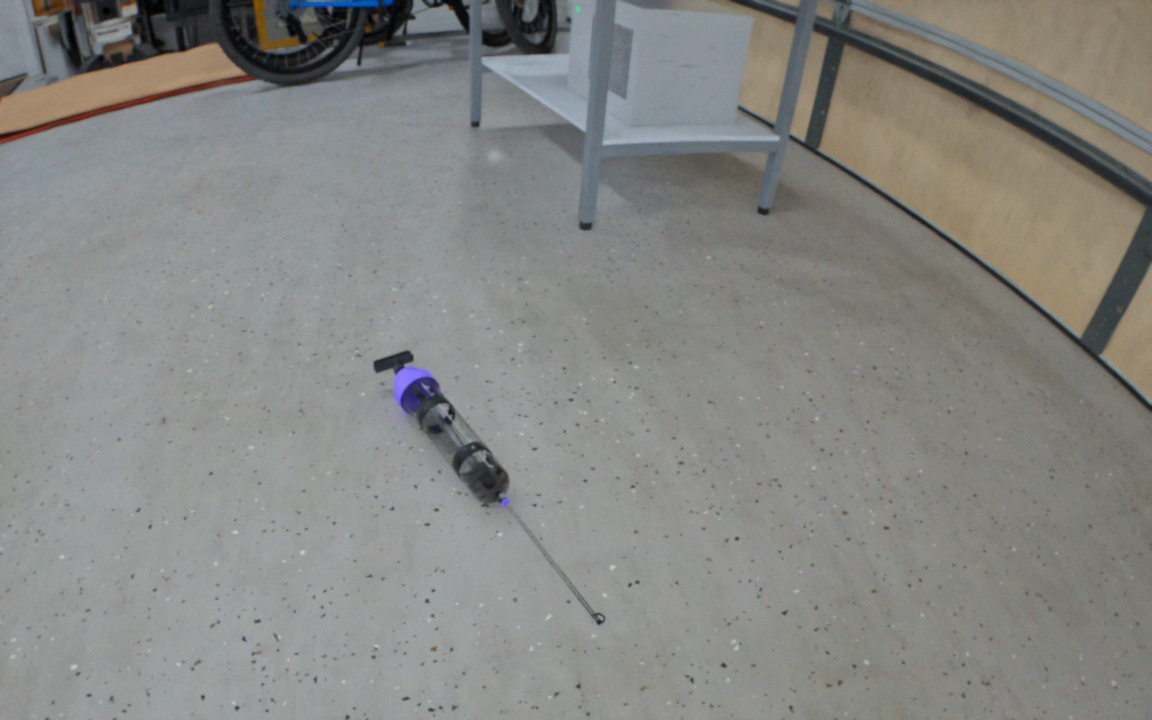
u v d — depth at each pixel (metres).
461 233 1.592
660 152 1.512
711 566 0.954
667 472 1.073
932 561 0.962
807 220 1.741
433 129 2.118
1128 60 1.021
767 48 2.181
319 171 1.876
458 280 1.442
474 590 0.924
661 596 0.921
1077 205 1.311
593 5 1.487
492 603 0.911
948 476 1.086
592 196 1.550
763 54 2.213
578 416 1.155
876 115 1.842
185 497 1.027
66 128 2.415
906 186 1.833
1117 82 1.074
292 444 1.104
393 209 1.685
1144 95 1.021
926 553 0.973
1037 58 1.252
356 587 0.924
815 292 1.471
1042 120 1.307
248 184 1.829
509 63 1.937
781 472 1.080
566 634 0.882
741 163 2.008
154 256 1.552
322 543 0.972
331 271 1.471
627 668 0.850
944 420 1.187
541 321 1.341
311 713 0.804
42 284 1.494
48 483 1.046
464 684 0.834
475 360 1.253
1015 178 1.461
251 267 1.493
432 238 1.573
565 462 1.083
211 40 3.421
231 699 0.811
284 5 2.301
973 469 1.100
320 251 1.536
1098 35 1.064
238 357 1.262
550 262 1.502
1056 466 1.117
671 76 1.455
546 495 1.037
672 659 0.858
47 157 2.170
